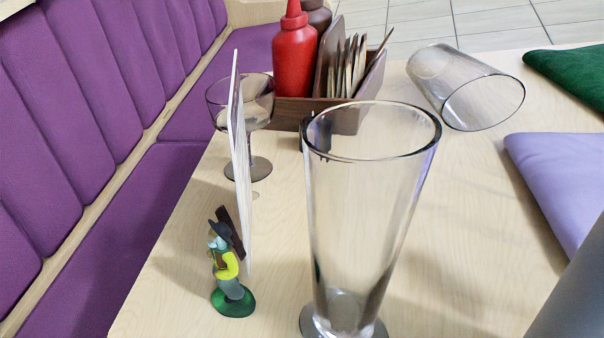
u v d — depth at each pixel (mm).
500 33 1823
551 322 216
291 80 568
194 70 1609
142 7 1254
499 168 423
